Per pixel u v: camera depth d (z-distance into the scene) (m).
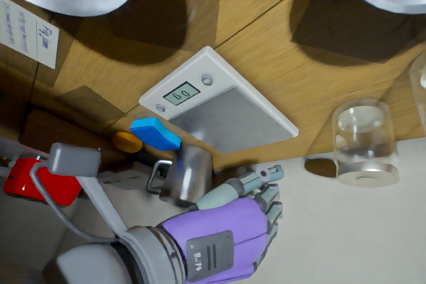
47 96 0.464
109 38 0.290
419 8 0.144
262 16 0.227
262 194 0.220
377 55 0.240
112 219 0.150
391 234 0.341
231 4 0.221
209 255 0.170
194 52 0.285
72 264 0.130
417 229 0.323
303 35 0.236
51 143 0.637
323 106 0.331
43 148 0.701
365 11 0.203
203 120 0.381
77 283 0.119
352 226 0.382
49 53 0.338
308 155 0.482
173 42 0.277
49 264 0.136
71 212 1.764
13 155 1.193
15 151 1.101
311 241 0.419
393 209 0.352
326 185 0.443
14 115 0.594
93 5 0.181
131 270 0.133
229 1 0.218
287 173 0.520
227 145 0.451
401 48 0.228
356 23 0.214
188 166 0.519
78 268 0.126
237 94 0.303
